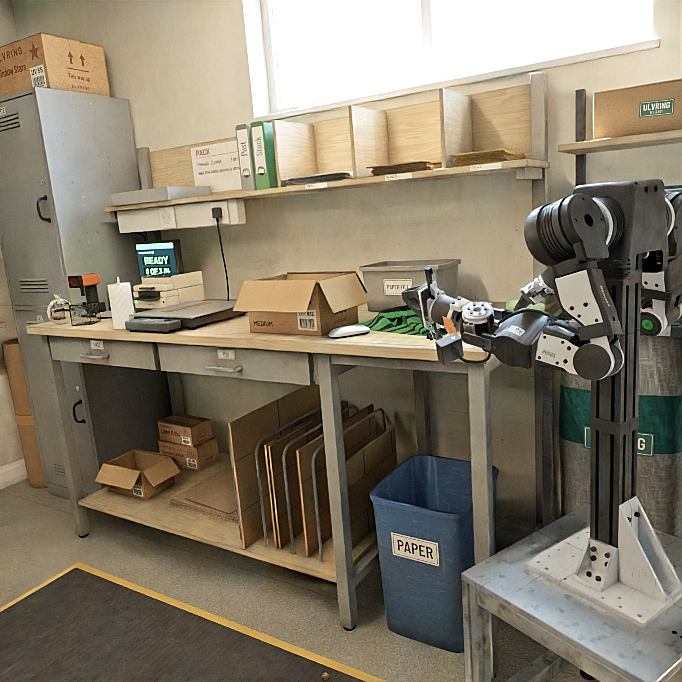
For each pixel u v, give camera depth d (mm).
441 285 1875
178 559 2287
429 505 1986
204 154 2525
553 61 1772
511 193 1935
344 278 1740
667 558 1154
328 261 2356
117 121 2669
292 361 1695
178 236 2756
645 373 1441
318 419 2135
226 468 2611
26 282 2657
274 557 1937
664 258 1079
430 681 1603
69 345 2240
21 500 2913
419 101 2030
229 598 2025
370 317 1906
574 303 968
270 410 2079
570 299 971
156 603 2021
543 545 1344
